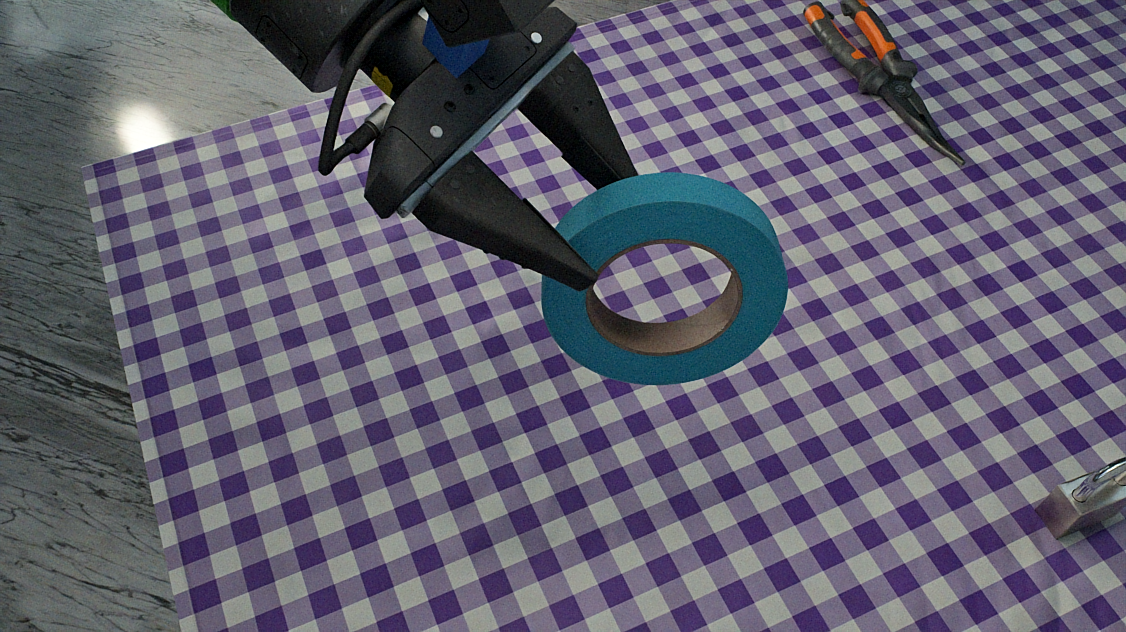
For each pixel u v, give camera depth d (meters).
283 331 0.771
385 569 0.656
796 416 0.728
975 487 0.694
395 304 0.788
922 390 0.742
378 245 0.824
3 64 0.960
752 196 0.860
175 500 0.685
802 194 0.861
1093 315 0.785
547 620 0.637
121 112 0.920
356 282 0.801
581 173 0.508
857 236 0.833
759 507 0.684
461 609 0.641
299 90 0.939
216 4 0.455
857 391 0.741
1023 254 0.822
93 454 0.707
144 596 0.645
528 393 0.739
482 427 0.721
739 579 0.654
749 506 0.685
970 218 0.846
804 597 0.647
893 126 0.913
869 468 0.703
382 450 0.709
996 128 0.912
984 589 0.650
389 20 0.433
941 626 0.636
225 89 0.940
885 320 0.781
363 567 0.657
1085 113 0.925
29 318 0.778
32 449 0.709
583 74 0.497
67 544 0.667
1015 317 0.783
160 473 0.698
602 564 0.659
